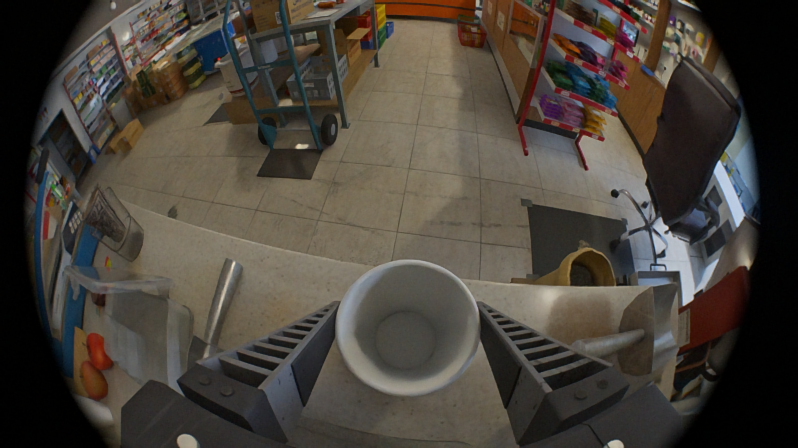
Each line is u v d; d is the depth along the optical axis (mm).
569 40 911
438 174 1421
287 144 1617
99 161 2276
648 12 664
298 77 1092
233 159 1586
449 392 161
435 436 139
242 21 1020
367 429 145
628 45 601
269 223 1287
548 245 1153
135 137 2067
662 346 120
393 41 2588
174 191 1472
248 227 1280
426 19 3235
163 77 2116
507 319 101
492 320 102
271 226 1277
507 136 1594
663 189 678
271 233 1254
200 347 163
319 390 164
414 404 157
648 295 129
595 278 684
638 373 100
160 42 3237
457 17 2696
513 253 1148
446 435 139
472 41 2630
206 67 2533
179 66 2138
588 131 1171
